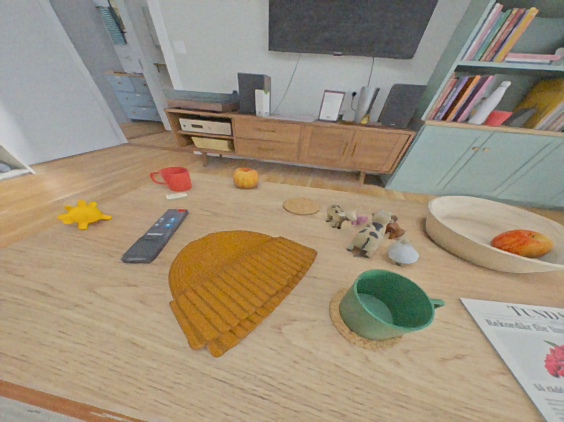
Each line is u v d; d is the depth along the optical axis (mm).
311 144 1424
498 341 247
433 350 236
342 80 1433
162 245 346
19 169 1409
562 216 1440
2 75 1344
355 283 219
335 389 198
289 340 234
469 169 1378
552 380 214
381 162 1428
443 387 205
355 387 201
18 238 883
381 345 232
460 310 284
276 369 209
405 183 1546
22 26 1380
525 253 359
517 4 941
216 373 203
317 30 1212
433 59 1263
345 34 1203
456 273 346
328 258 357
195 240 349
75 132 1810
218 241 350
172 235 382
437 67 1249
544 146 1191
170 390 189
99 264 311
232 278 277
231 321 225
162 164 1806
